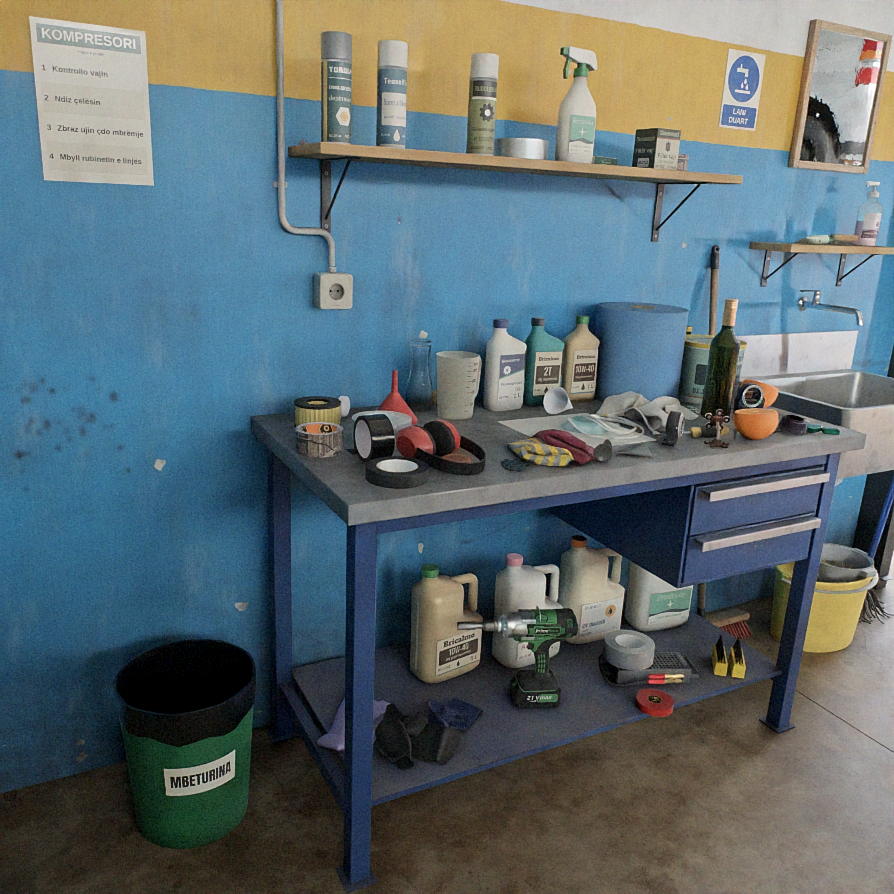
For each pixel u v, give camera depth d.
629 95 2.198
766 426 1.880
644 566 2.023
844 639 2.721
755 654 2.320
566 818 1.917
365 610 1.524
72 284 1.692
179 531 1.945
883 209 2.802
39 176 1.611
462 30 1.932
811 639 2.691
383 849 1.801
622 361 2.185
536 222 2.171
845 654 2.705
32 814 1.856
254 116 1.768
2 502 1.744
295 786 1.982
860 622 2.924
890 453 2.460
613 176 2.066
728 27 2.289
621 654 2.120
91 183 1.657
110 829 1.823
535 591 2.142
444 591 2.047
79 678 1.929
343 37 1.629
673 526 1.917
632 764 2.116
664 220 2.324
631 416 2.089
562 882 1.734
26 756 1.921
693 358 2.254
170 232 1.753
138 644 1.975
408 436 1.613
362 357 2.043
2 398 1.689
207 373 1.873
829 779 2.093
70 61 1.581
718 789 2.038
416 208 2.001
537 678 2.023
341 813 1.901
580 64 1.908
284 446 1.719
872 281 2.879
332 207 1.903
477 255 2.116
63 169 1.625
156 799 1.734
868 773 2.122
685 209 2.396
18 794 1.916
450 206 2.042
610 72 2.151
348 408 1.981
